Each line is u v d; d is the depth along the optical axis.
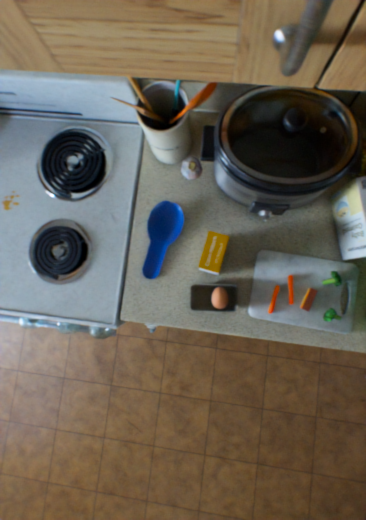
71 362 1.622
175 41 0.197
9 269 0.744
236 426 1.522
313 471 1.473
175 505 1.506
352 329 0.665
